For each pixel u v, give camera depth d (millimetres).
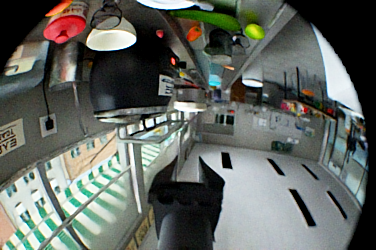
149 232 1719
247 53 438
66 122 510
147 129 504
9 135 207
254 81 1571
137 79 347
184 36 380
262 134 4664
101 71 321
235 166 3686
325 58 224
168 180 153
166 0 91
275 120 4259
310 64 932
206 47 396
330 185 2254
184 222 125
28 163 324
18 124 245
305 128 3827
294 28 414
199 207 138
